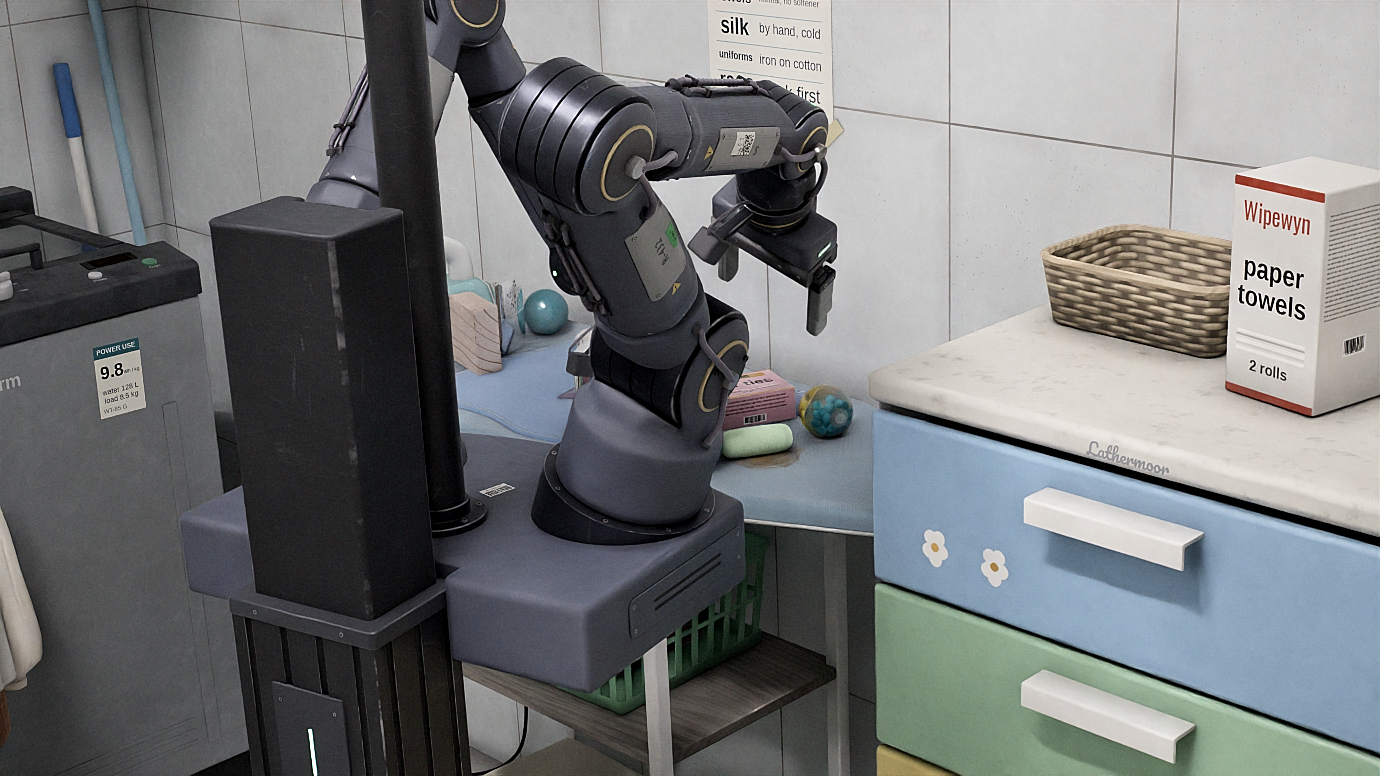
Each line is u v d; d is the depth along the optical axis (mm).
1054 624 1811
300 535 1673
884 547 1940
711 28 2564
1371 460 1636
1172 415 1755
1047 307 2072
